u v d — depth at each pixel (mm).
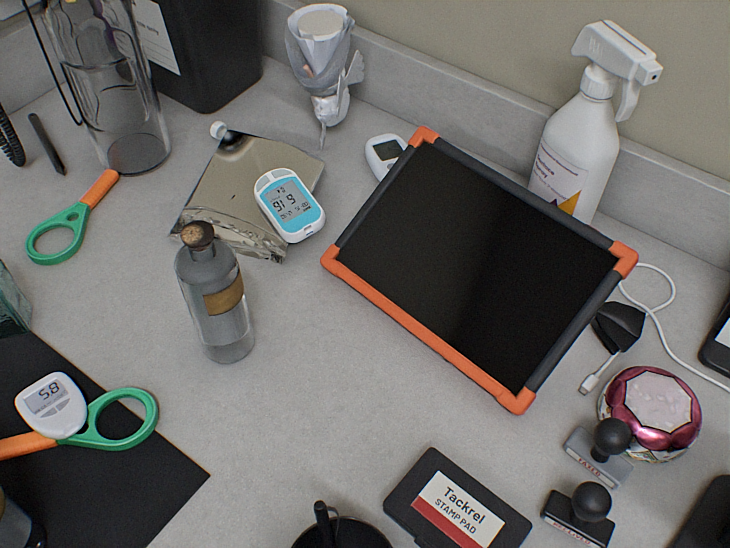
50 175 858
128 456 623
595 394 667
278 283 752
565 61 739
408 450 631
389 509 579
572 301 646
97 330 713
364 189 843
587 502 533
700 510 582
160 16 820
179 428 644
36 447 617
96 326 716
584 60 724
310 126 917
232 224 776
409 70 859
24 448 615
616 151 685
